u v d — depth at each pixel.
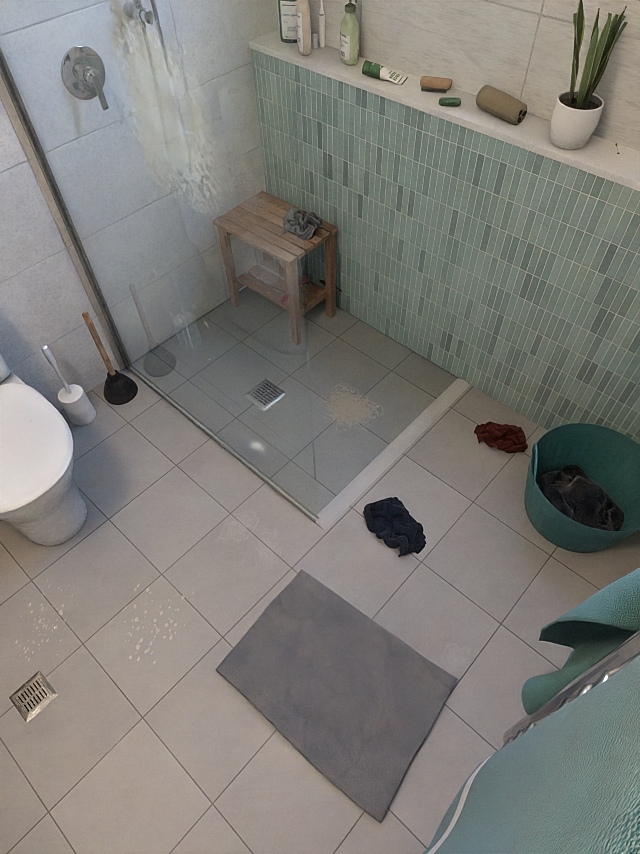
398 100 1.747
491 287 1.948
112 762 1.545
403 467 2.093
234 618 1.772
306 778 1.512
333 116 1.970
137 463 2.130
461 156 1.724
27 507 1.574
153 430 2.221
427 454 2.125
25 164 1.688
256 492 2.043
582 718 0.437
